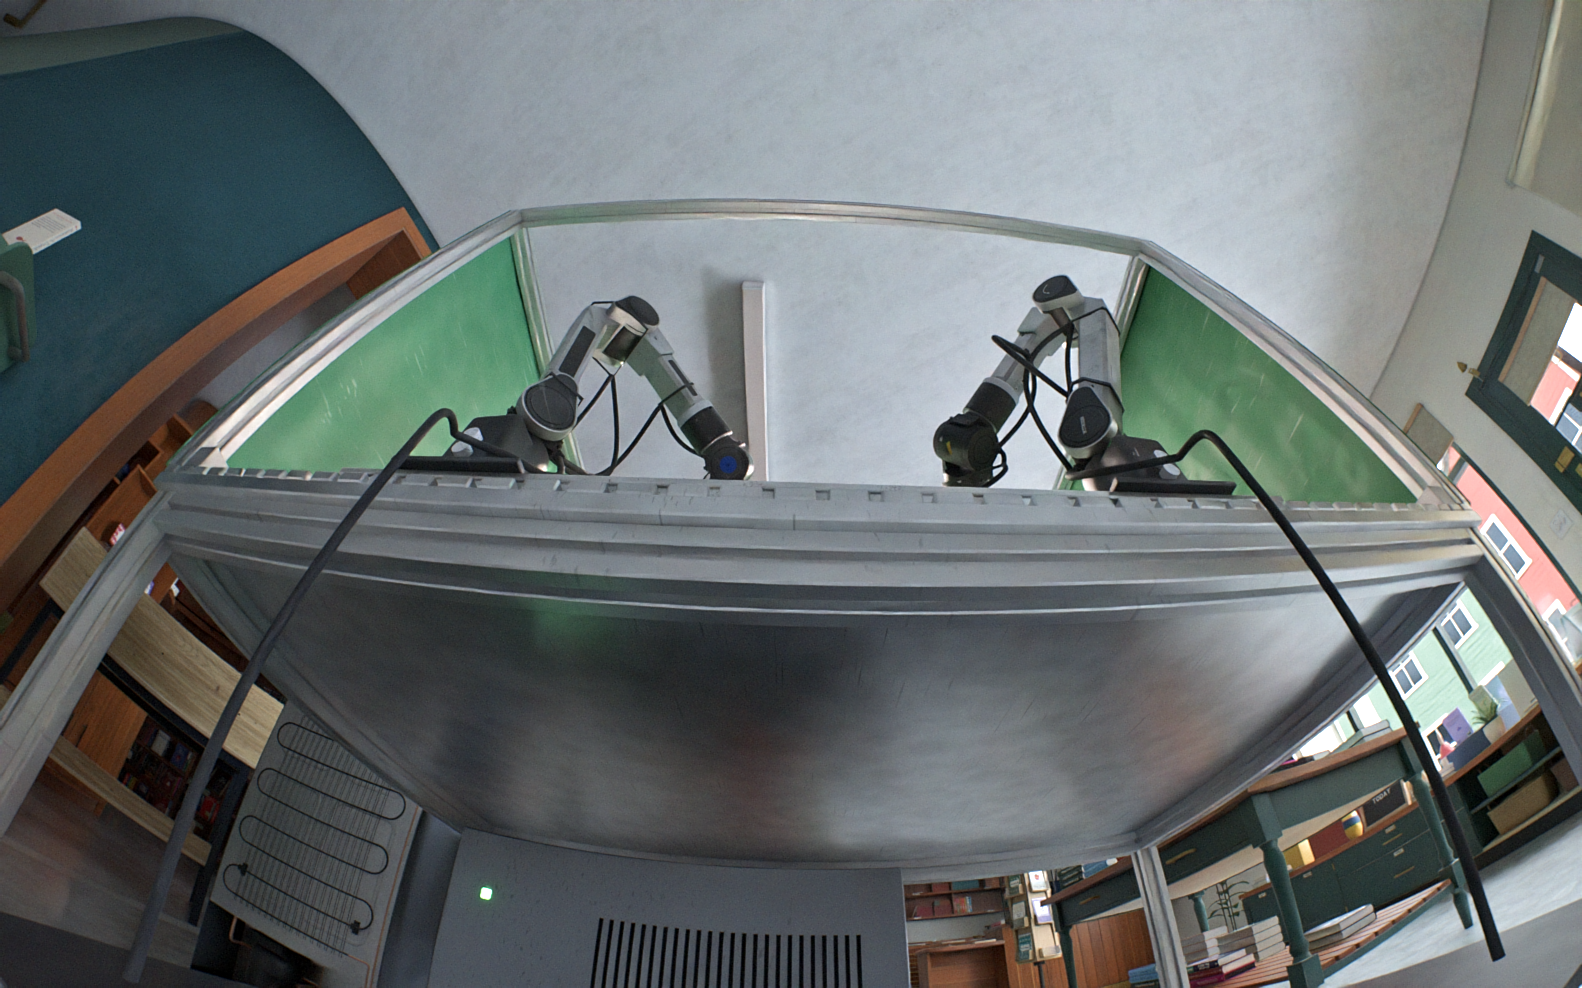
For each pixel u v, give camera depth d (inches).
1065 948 72.33
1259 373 33.34
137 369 30.32
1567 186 36.01
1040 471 122.28
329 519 13.09
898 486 15.89
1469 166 61.26
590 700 20.50
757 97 73.80
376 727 25.08
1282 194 78.71
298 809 30.80
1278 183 77.47
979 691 20.07
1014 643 17.97
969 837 35.06
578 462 61.65
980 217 44.54
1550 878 16.62
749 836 33.37
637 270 91.44
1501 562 13.71
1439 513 15.60
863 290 95.20
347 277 76.96
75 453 21.78
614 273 91.53
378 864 30.94
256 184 47.37
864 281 94.11
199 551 12.65
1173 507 15.10
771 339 101.10
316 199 58.22
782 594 13.10
